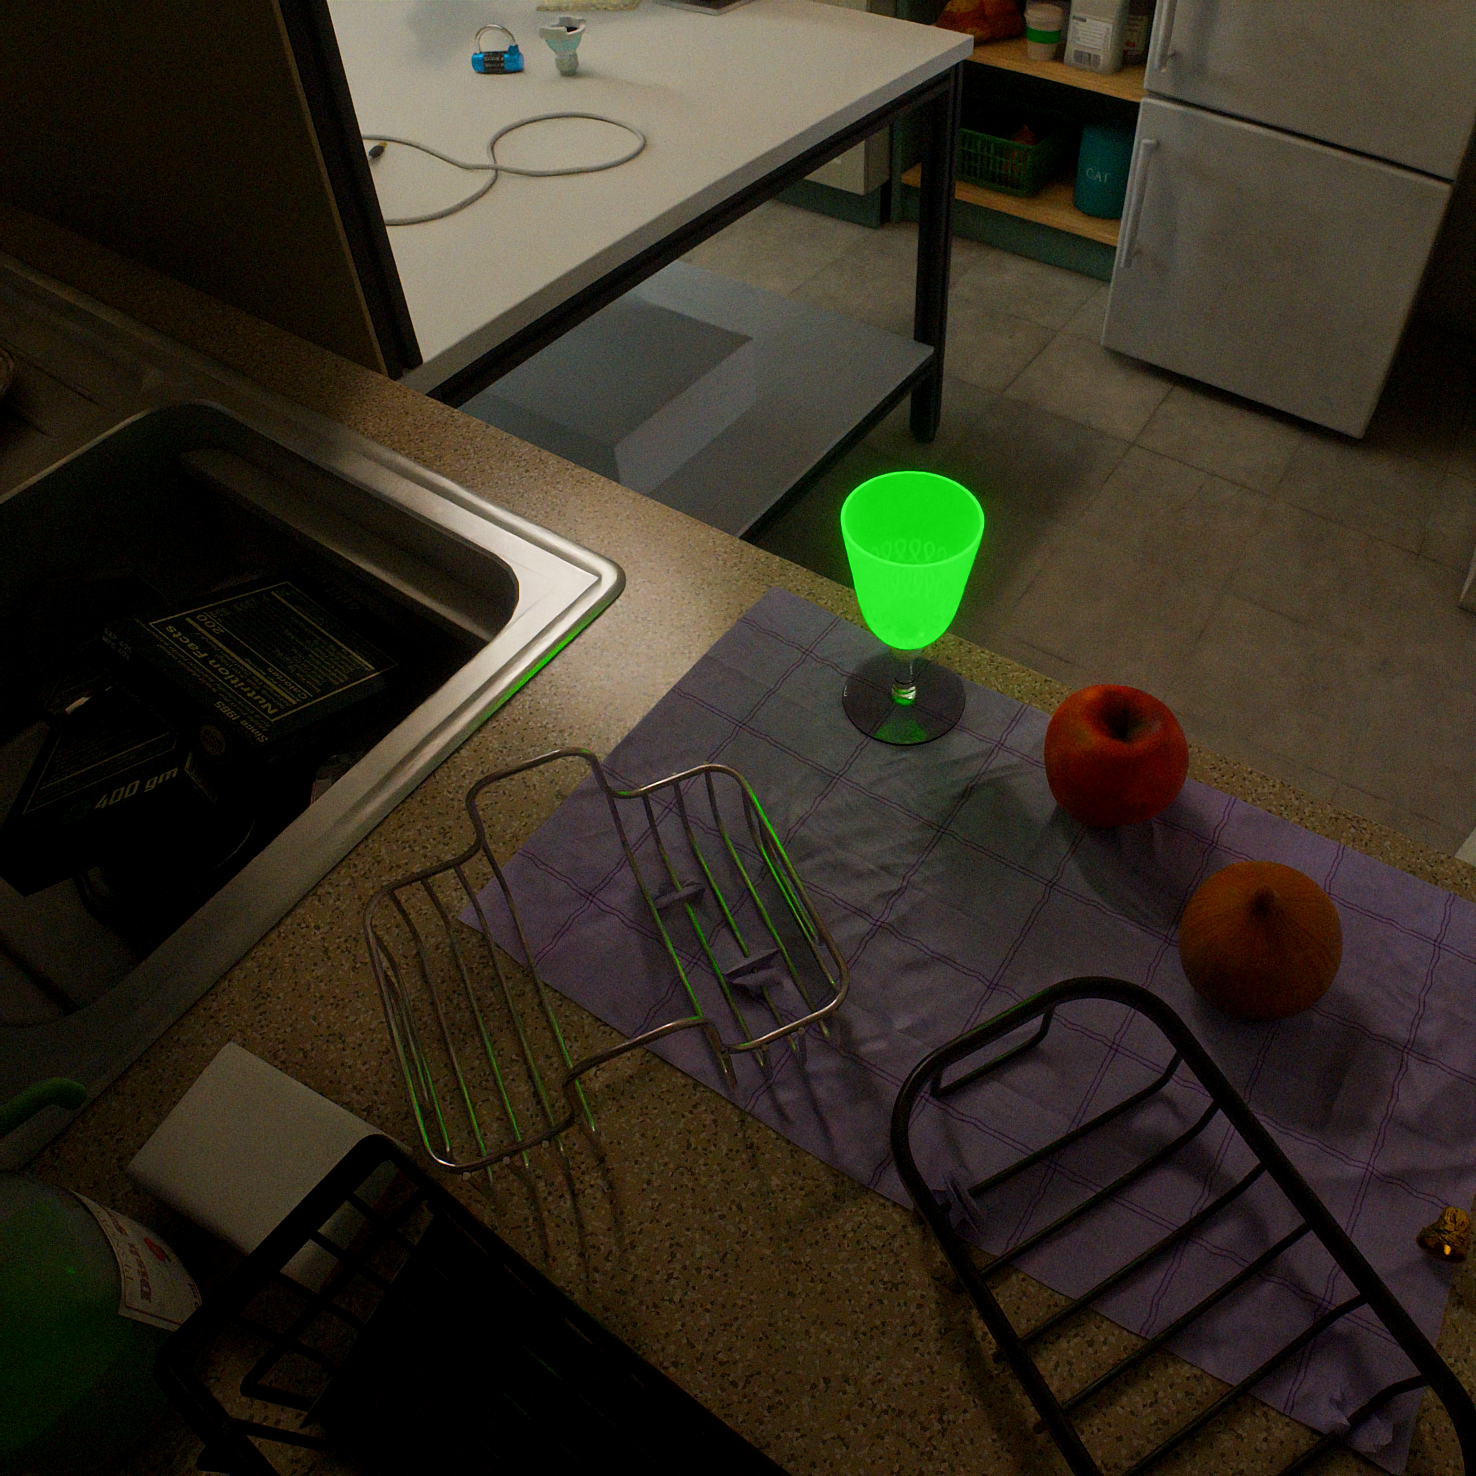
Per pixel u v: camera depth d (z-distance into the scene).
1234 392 2.317
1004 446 2.222
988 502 2.100
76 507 0.746
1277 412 2.353
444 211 1.194
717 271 2.664
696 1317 0.392
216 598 0.701
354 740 0.777
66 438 0.754
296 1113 0.403
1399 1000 0.496
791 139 1.369
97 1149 0.415
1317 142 1.913
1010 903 0.529
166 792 0.598
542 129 1.372
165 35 0.809
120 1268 0.328
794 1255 0.411
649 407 1.668
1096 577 1.971
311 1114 0.403
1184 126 2.010
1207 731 1.737
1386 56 1.745
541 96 1.453
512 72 1.519
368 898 0.511
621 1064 0.463
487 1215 0.413
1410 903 0.534
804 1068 0.467
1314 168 1.932
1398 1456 0.361
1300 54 1.817
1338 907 0.532
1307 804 0.576
